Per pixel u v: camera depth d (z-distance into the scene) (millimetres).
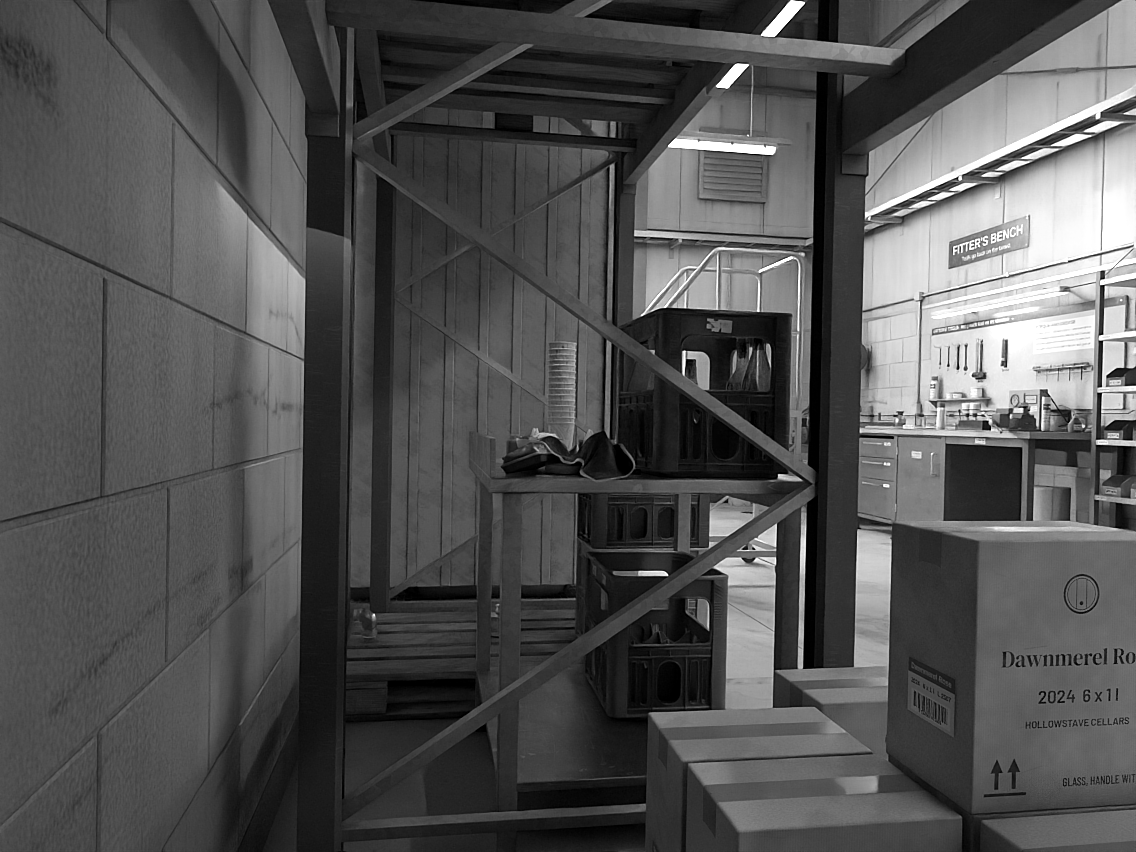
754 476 1824
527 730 2004
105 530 875
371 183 3816
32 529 713
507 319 3928
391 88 2845
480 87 2733
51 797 758
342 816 1544
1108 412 5632
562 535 3987
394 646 2870
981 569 982
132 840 974
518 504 1707
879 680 1501
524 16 1324
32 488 711
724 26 2332
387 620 3207
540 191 3944
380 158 1537
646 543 2777
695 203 9589
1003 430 5548
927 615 1076
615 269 3558
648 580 2071
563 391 2358
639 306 9481
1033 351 6310
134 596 966
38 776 732
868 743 1388
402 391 3853
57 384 756
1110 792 1015
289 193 1972
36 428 717
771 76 9717
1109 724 1013
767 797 1022
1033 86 6390
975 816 987
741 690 2905
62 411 767
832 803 1011
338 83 1470
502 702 1590
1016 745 994
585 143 3281
